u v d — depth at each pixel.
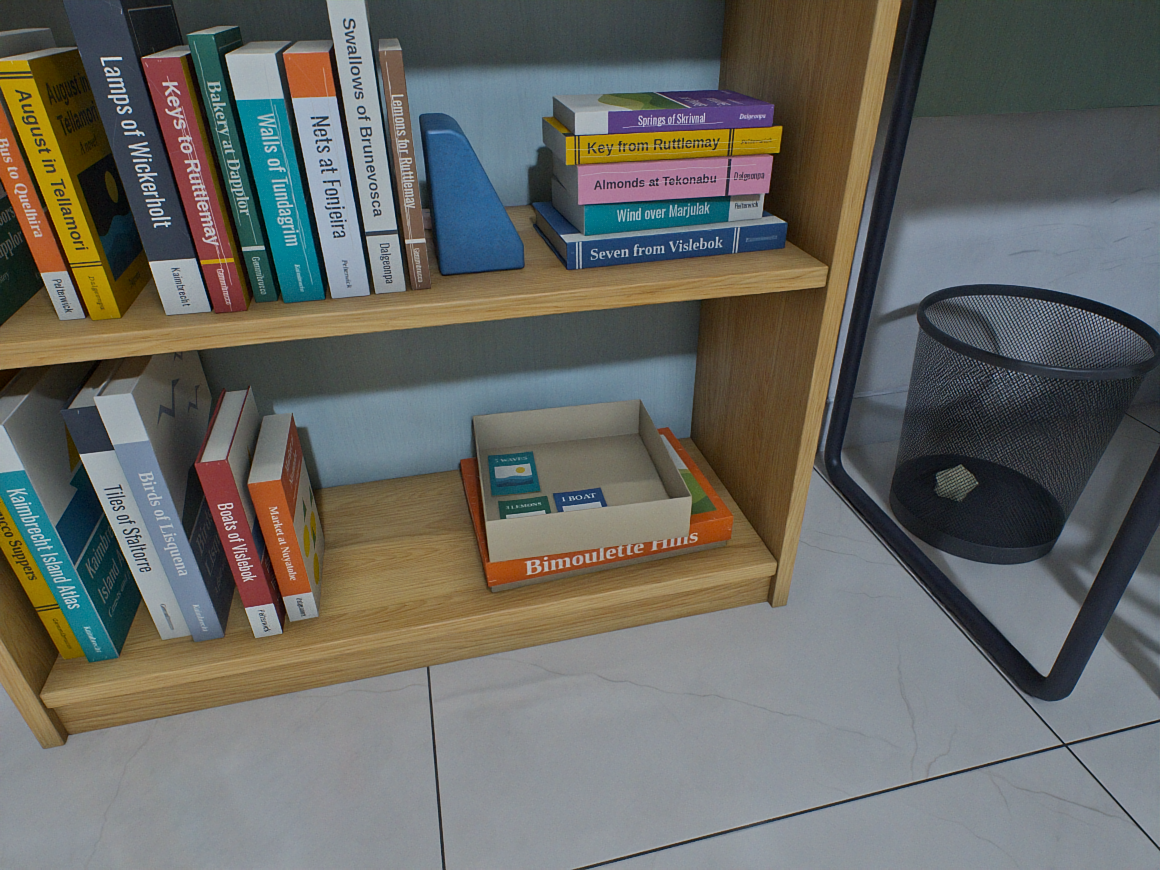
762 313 0.798
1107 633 0.840
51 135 0.495
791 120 0.687
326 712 0.756
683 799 0.673
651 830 0.649
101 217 0.554
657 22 0.780
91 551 0.702
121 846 0.640
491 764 0.705
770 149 0.661
